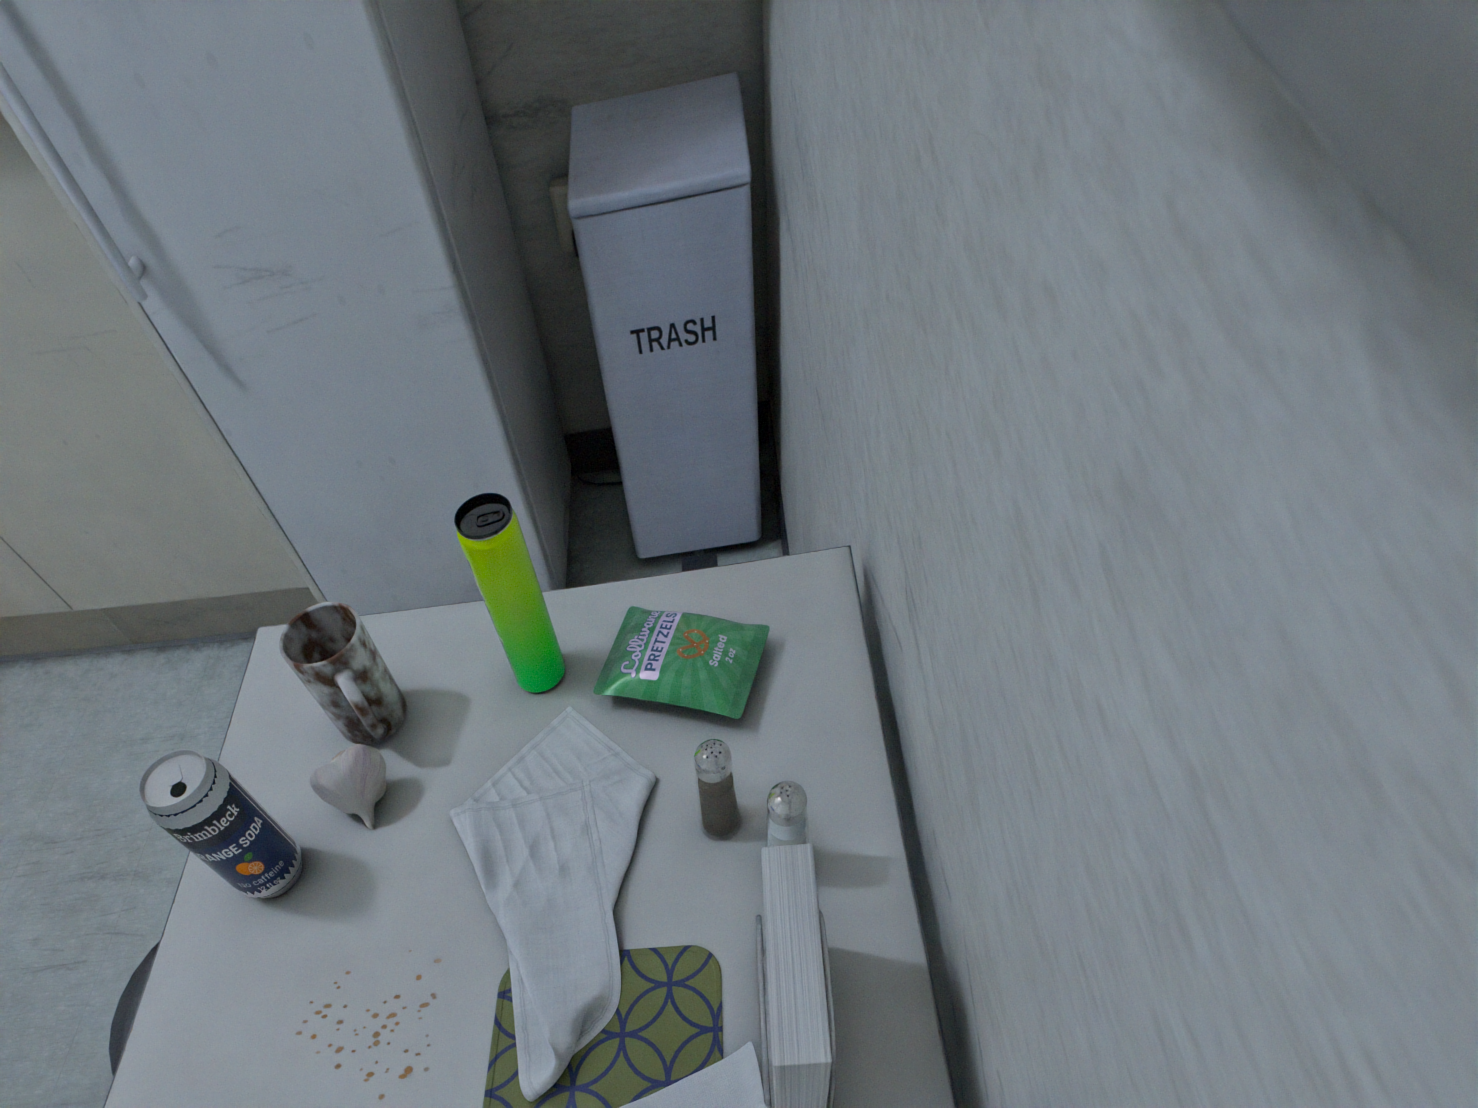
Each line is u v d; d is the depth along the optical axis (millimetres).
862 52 678
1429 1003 175
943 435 502
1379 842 184
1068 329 322
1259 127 214
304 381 1410
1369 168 101
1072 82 313
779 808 552
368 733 732
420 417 1461
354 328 1346
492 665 778
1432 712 169
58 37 1101
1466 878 164
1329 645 195
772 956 448
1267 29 117
